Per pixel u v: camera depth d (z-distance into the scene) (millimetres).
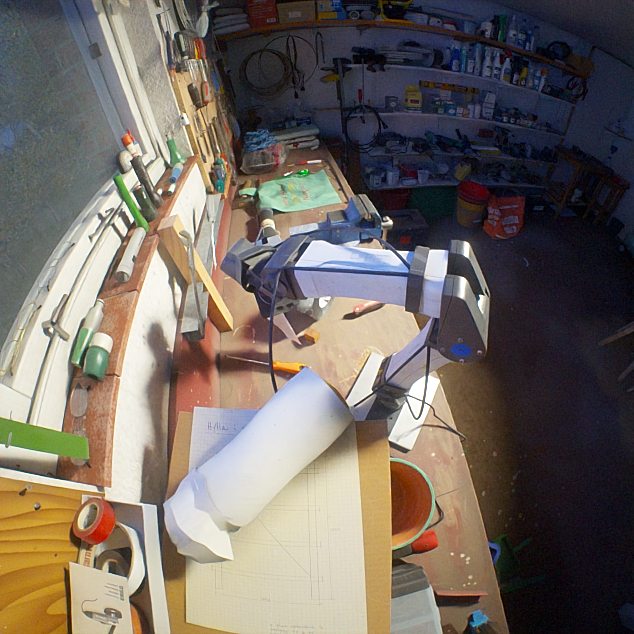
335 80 1588
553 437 1155
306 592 179
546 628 483
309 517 236
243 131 1809
